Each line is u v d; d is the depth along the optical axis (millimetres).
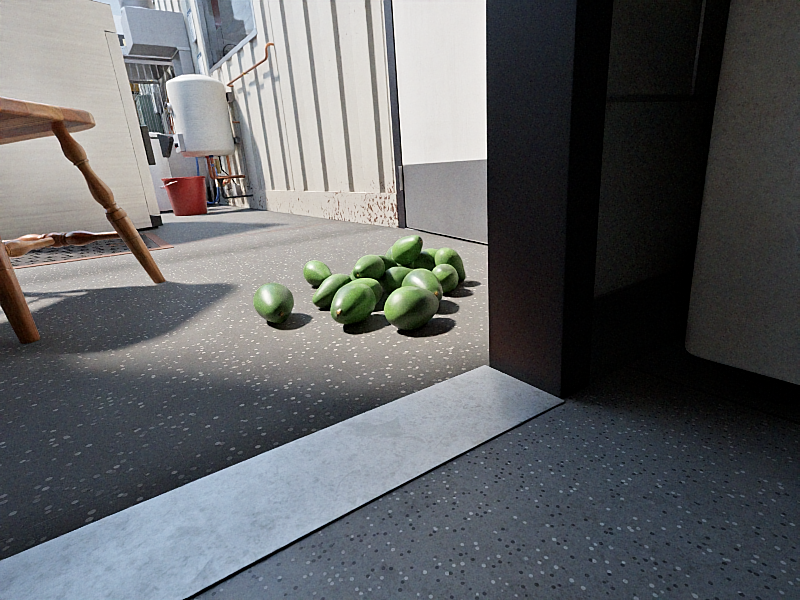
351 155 2129
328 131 2266
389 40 1676
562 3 398
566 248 447
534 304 495
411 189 1744
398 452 420
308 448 437
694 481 365
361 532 336
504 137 480
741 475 368
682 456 394
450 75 1379
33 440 498
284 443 453
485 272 1061
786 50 357
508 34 450
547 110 431
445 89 1416
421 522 341
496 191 505
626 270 520
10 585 318
